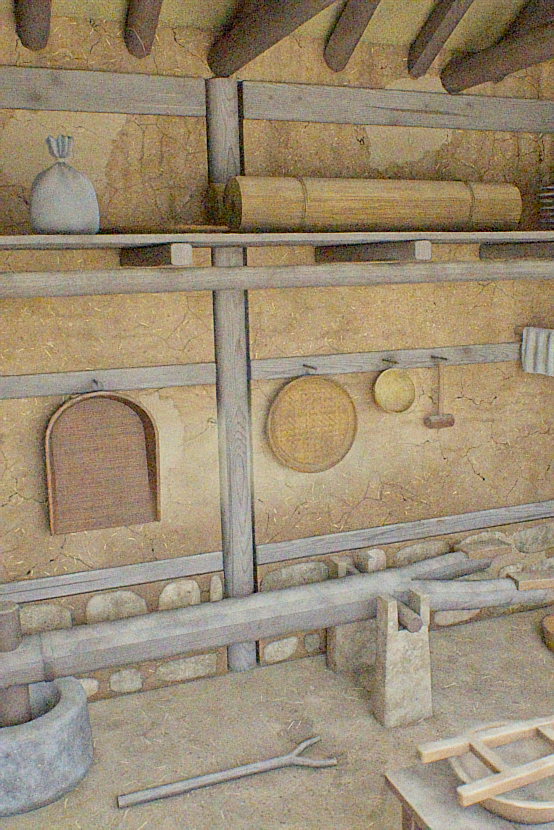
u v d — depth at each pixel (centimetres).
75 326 325.9
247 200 280.0
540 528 427.5
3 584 330.9
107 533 344.2
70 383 327.3
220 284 275.9
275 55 339.4
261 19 270.9
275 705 345.8
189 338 344.0
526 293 403.6
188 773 300.4
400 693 327.1
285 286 286.1
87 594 343.8
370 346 376.2
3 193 308.3
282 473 369.9
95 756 312.1
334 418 365.2
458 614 415.2
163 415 345.1
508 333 403.4
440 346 390.1
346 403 366.4
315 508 379.0
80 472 328.4
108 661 301.8
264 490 367.9
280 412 355.3
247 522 365.4
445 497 405.0
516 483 419.9
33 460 328.1
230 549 364.9
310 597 331.1
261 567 372.0
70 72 308.9
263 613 322.8
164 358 341.4
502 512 417.7
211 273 274.3
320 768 301.7
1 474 324.4
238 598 326.9
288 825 271.2
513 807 174.3
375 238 277.1
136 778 298.1
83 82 311.1
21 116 306.3
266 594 330.0
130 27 308.0
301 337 362.8
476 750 187.5
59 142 248.5
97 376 330.8
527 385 412.7
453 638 403.5
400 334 381.0
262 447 364.2
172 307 339.2
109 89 315.0
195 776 298.5
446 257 383.6
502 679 362.8
